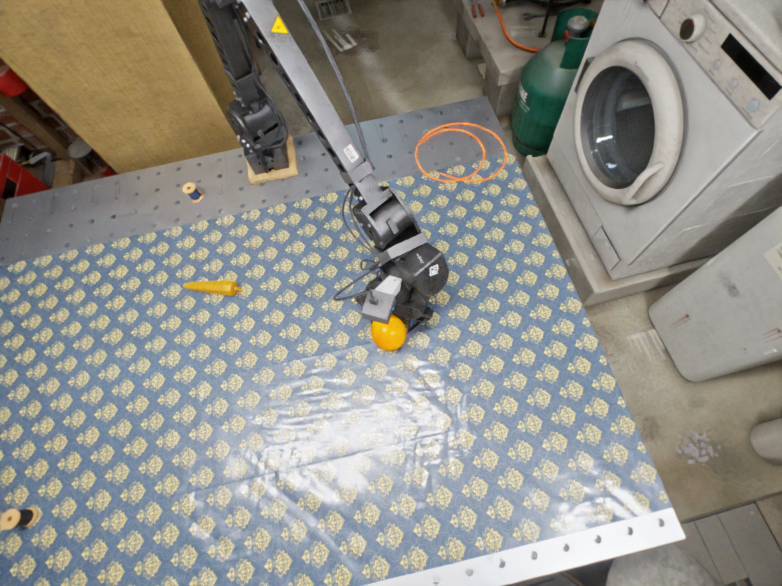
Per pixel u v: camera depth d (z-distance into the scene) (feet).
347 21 8.021
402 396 2.435
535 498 2.162
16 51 3.283
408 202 3.030
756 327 3.576
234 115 2.625
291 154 3.254
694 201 3.362
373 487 2.237
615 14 3.620
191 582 2.102
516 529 2.108
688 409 4.599
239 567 2.117
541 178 5.423
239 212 3.099
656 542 2.043
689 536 4.100
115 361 2.651
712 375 4.352
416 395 2.432
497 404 2.379
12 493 2.344
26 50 3.295
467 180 3.064
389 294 2.023
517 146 6.279
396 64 7.386
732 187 3.289
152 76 3.736
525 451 2.262
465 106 3.411
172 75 3.773
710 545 4.055
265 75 7.500
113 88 3.745
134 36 3.403
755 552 4.003
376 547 2.116
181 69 3.744
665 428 4.532
